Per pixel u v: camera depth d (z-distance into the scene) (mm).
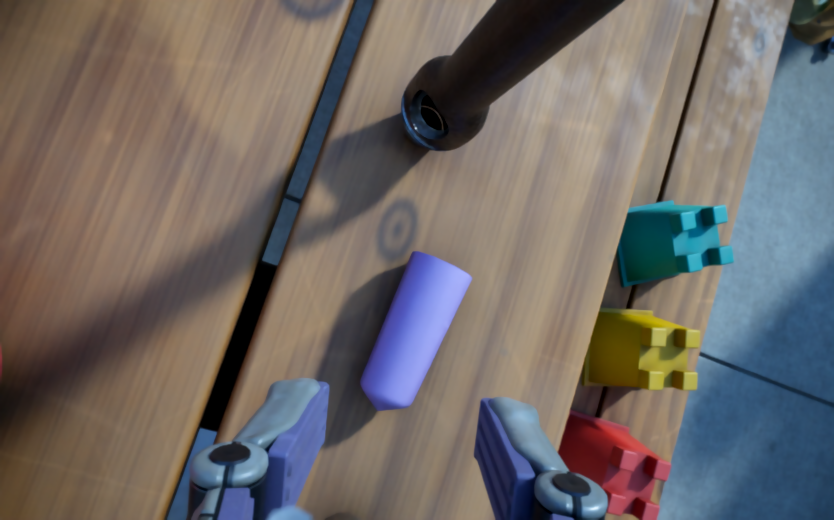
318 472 186
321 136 913
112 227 166
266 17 181
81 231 163
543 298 214
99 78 165
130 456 167
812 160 1285
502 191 209
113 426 166
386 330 178
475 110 150
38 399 160
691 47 618
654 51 232
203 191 174
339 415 188
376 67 193
